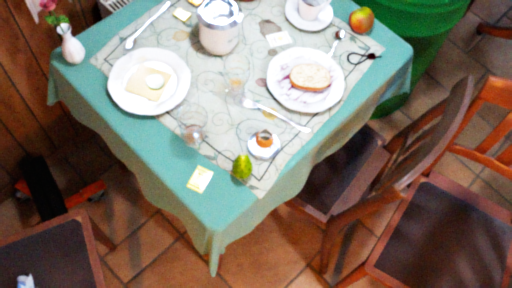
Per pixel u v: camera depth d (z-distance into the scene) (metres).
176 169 1.106
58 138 1.772
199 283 1.713
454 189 1.475
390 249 1.355
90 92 1.181
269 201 1.190
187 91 1.185
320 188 1.420
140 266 1.720
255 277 1.742
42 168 1.607
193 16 1.325
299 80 1.220
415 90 2.209
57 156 1.846
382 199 1.062
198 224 1.082
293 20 1.330
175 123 1.161
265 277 1.745
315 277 1.762
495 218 1.439
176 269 1.728
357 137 1.514
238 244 1.794
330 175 1.441
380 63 1.310
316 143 1.175
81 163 1.885
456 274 1.329
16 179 1.745
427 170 1.470
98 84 1.194
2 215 1.755
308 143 1.171
